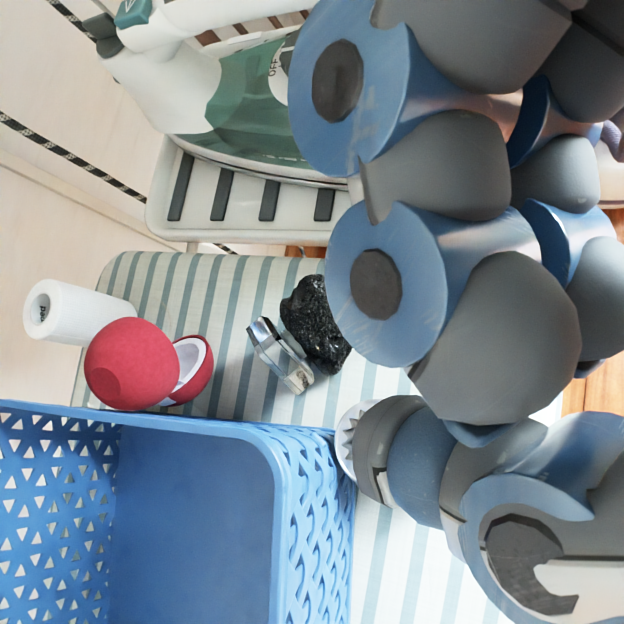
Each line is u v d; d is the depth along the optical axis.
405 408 0.084
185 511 0.282
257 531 0.259
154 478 0.297
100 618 0.282
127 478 0.307
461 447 0.066
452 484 0.064
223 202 0.349
